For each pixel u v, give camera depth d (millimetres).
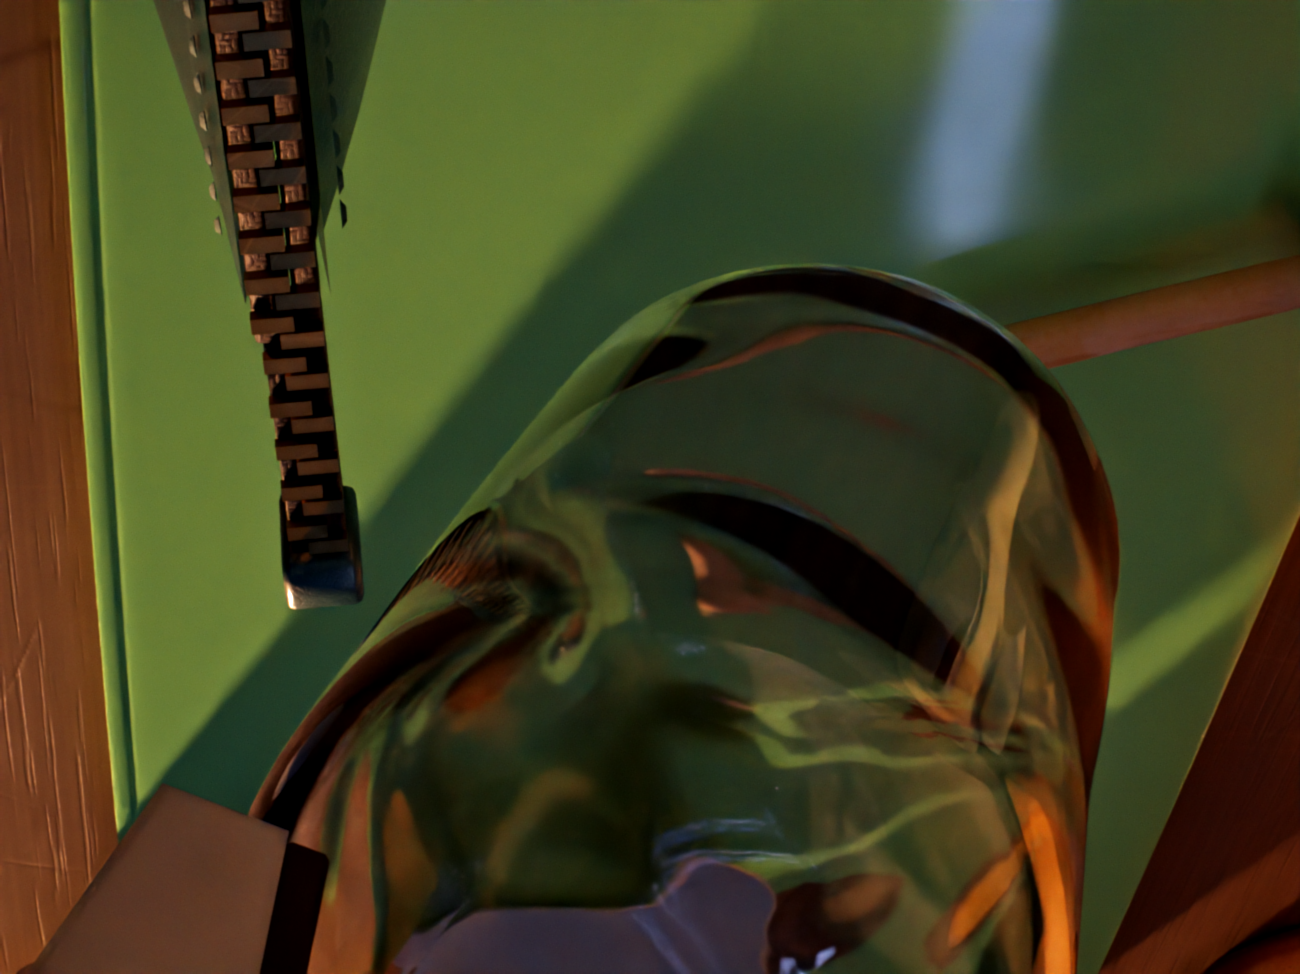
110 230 298
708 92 295
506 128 295
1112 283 326
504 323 318
